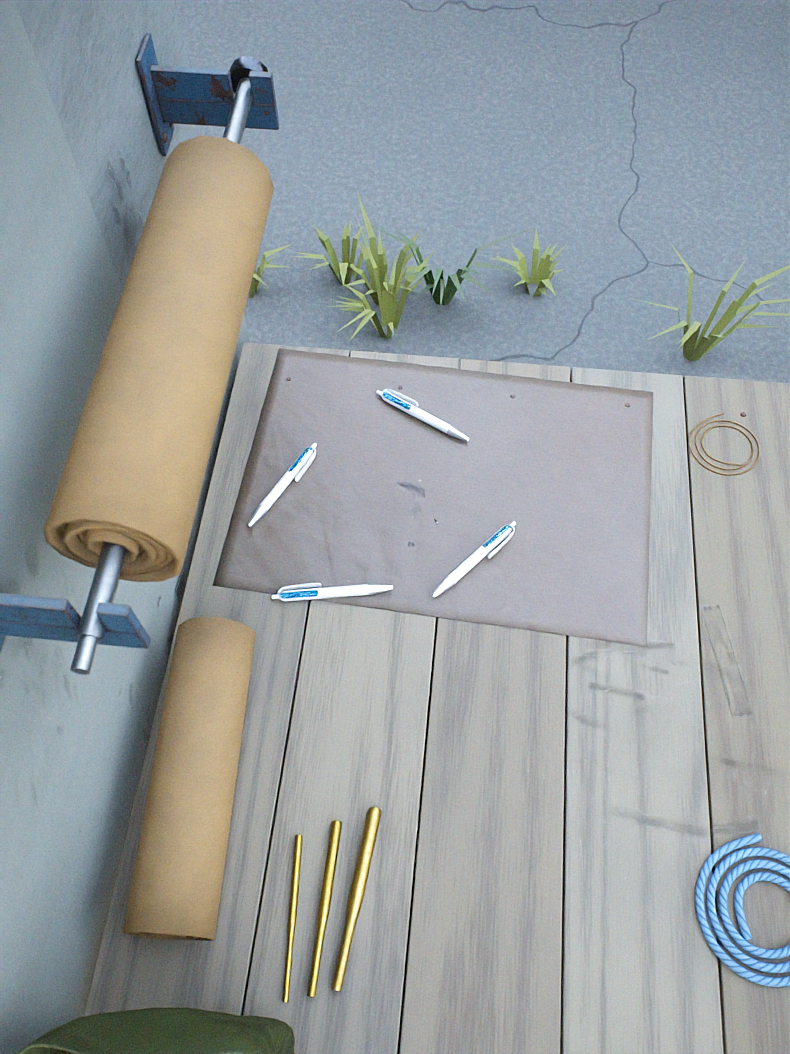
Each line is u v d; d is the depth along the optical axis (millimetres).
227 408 1238
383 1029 844
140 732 987
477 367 1219
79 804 830
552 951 875
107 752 891
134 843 926
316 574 1070
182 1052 645
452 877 908
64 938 822
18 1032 742
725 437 1161
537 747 970
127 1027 697
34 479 685
